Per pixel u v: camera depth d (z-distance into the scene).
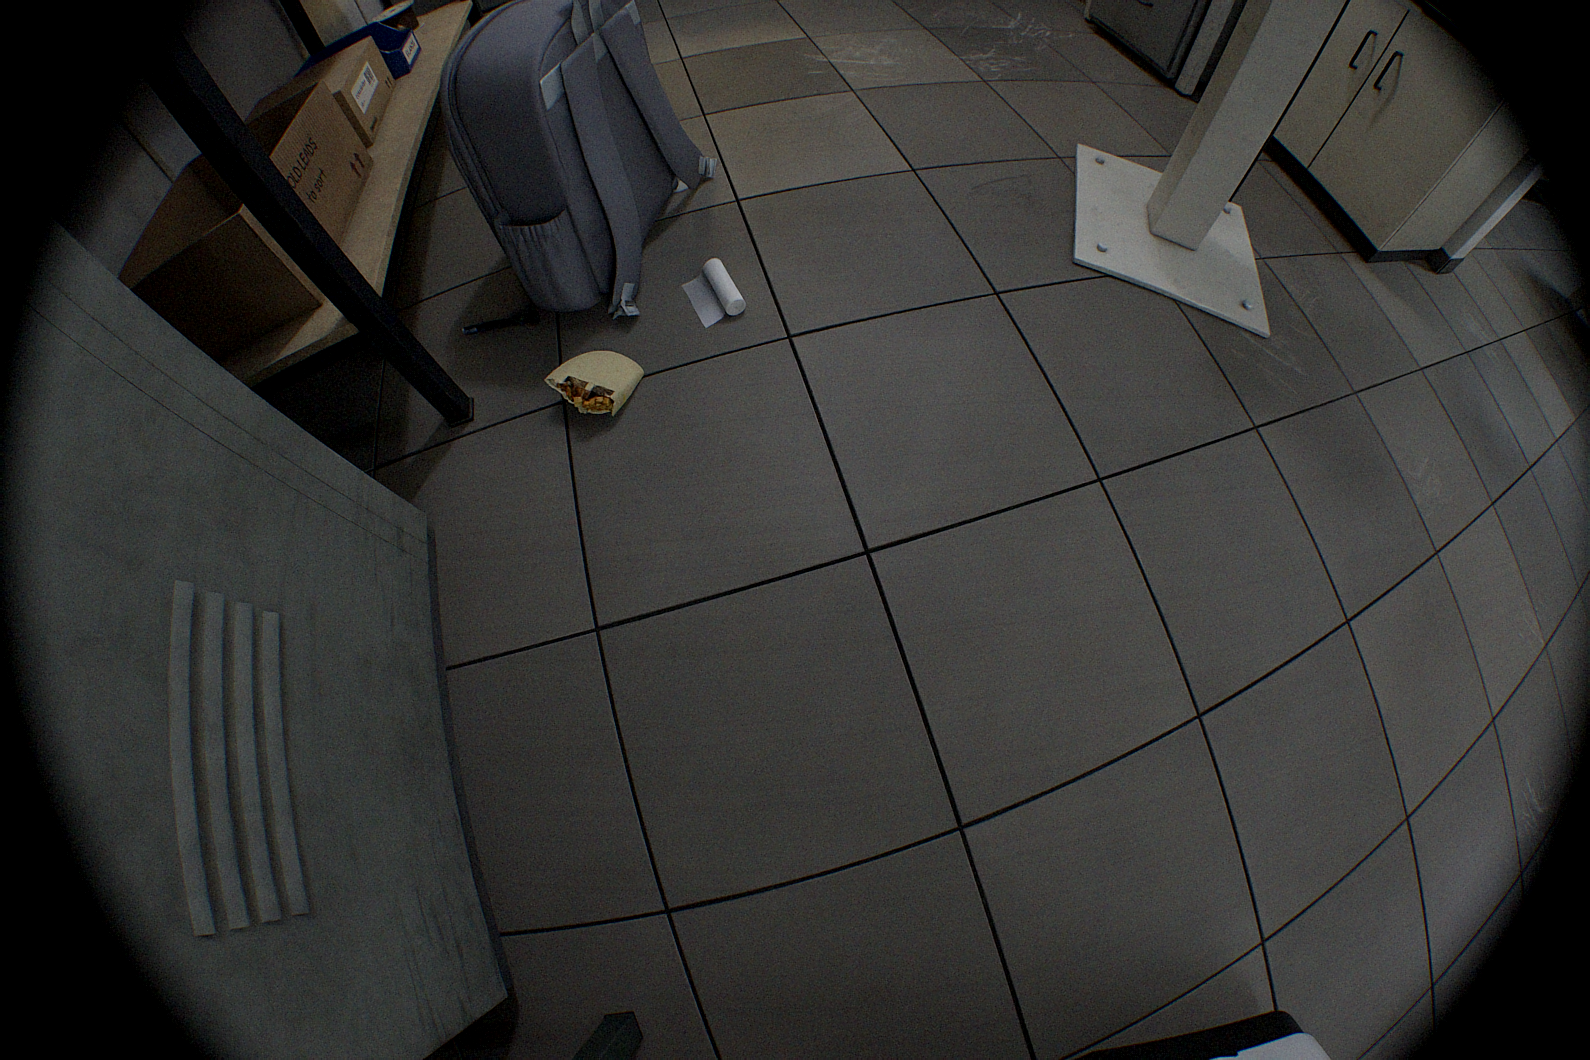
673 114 0.764
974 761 0.589
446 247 0.914
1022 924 0.517
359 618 0.466
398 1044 0.276
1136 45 1.147
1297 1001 0.432
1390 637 0.609
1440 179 0.629
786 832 0.565
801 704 0.617
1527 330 0.900
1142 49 1.135
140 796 0.177
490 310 0.842
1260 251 0.900
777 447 0.734
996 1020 0.474
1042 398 0.758
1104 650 0.629
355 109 0.621
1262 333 0.805
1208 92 0.649
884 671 0.629
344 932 0.293
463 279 0.875
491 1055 0.447
